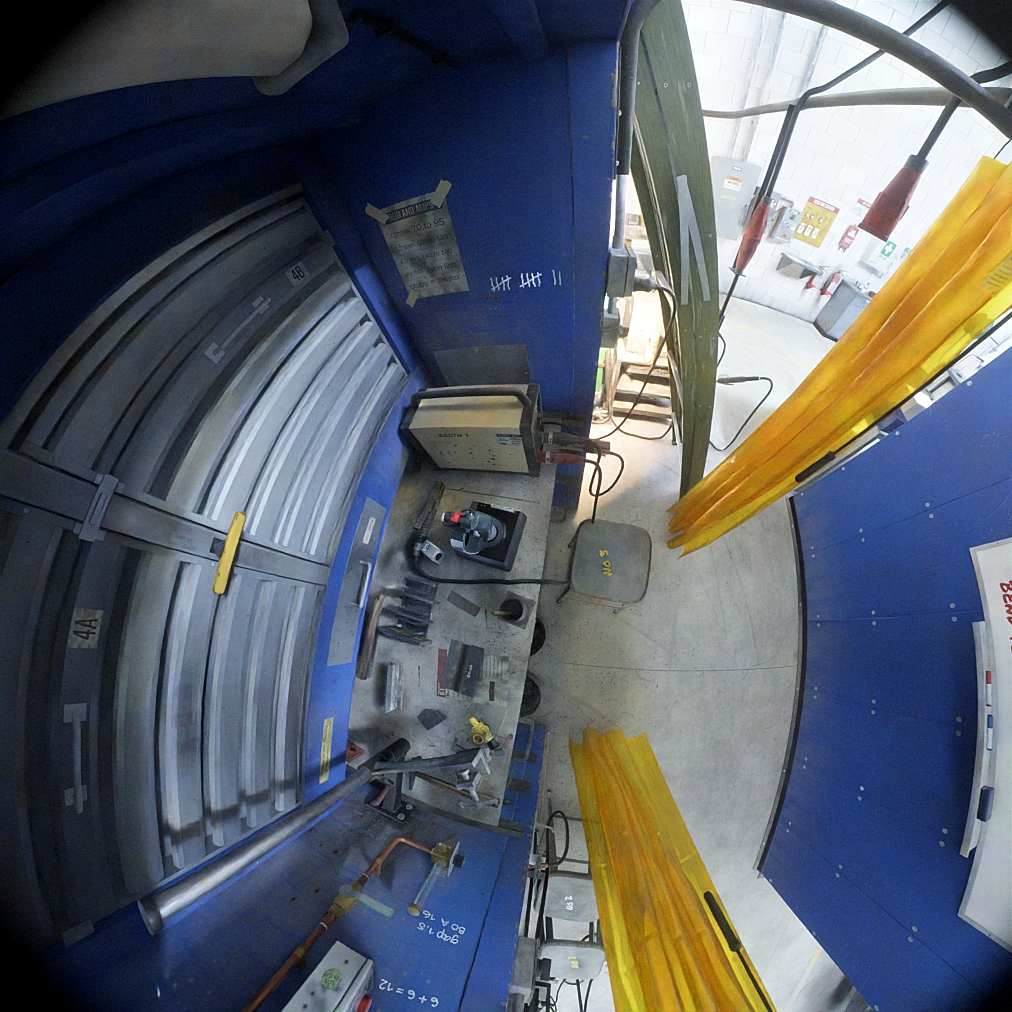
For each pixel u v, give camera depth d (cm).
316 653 43.4
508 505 80.6
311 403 39.7
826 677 87.1
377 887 21.4
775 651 118.7
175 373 15.1
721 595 139.5
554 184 25.1
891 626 55.8
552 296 48.7
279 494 36.1
